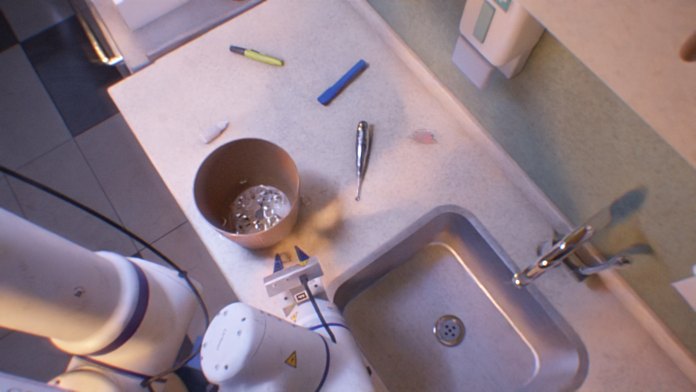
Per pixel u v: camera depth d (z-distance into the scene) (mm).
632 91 258
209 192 969
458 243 1147
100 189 2043
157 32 1293
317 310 717
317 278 849
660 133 258
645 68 244
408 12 1064
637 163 753
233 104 1150
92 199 2027
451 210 1053
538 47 793
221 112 1142
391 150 1107
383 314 1137
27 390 472
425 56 1108
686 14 211
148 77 1177
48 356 1802
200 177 922
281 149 927
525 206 1058
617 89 266
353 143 1113
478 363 1098
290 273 764
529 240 1031
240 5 1326
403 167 1091
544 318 994
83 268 682
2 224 573
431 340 1116
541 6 278
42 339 1824
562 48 751
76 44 2312
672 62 229
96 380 770
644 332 963
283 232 947
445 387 1079
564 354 993
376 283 1162
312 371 649
